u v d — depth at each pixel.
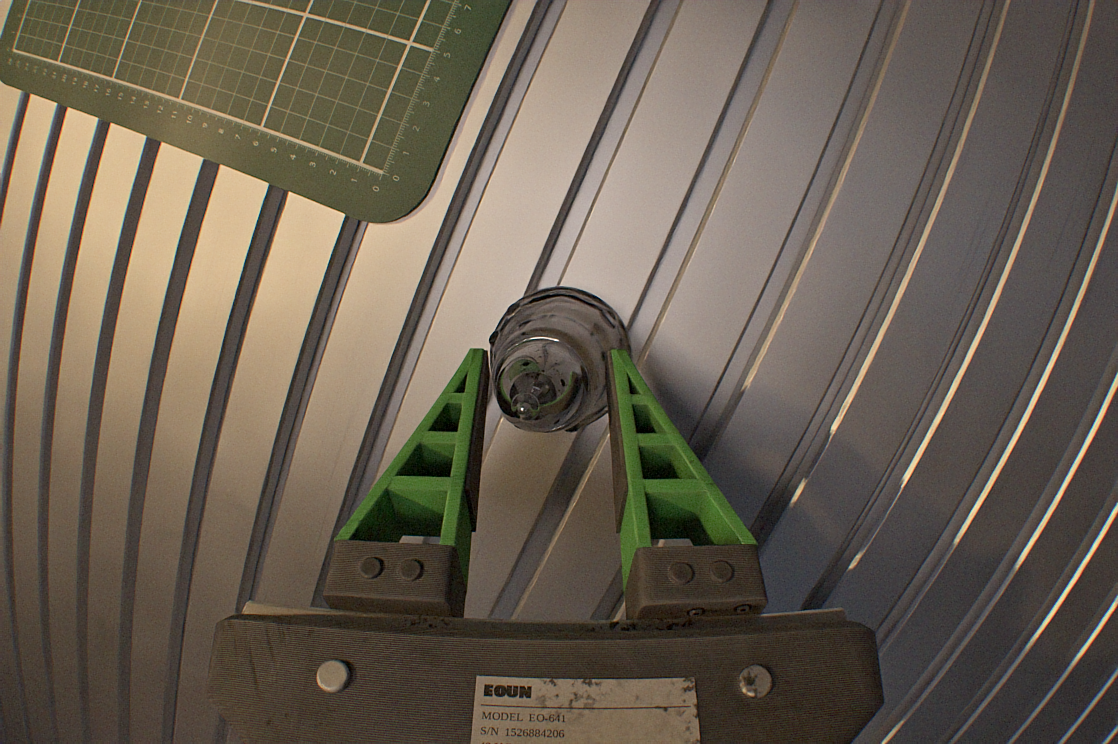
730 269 0.201
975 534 0.202
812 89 0.183
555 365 0.144
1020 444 0.192
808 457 0.215
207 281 0.236
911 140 0.180
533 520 0.232
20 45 0.228
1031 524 0.203
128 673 0.314
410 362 0.240
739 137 0.192
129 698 0.324
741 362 0.218
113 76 0.222
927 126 0.177
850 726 0.081
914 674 0.218
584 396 0.157
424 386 0.228
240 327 0.247
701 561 0.107
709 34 0.185
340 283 0.238
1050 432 0.189
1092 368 0.181
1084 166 0.167
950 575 0.207
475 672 0.090
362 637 0.094
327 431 0.239
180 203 0.231
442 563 0.108
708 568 0.106
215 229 0.230
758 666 0.087
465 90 0.200
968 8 0.164
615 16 0.189
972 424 0.195
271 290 0.231
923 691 0.221
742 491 0.216
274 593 0.262
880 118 0.180
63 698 0.327
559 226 0.214
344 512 0.249
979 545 0.203
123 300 0.246
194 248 0.247
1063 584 0.202
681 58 0.189
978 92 0.171
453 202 0.213
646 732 0.081
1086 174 0.167
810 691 0.085
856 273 0.193
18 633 0.333
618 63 0.193
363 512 0.117
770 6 0.189
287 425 0.248
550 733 0.082
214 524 0.260
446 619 0.106
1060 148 0.168
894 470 0.213
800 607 0.221
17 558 0.303
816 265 0.195
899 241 0.199
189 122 0.220
